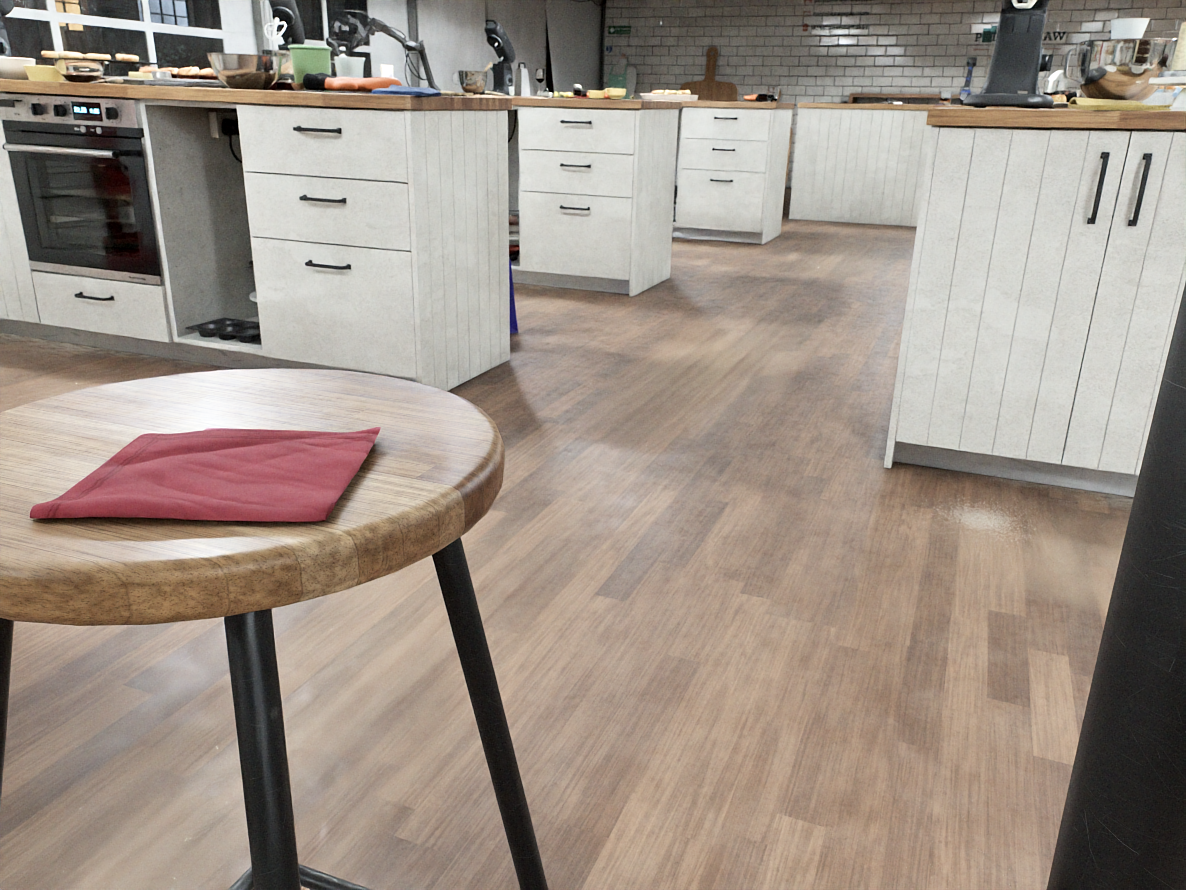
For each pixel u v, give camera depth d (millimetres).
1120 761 443
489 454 537
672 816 1311
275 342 3163
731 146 6421
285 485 474
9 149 3257
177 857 1227
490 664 661
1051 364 2344
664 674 1630
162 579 403
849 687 1609
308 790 1345
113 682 1579
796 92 10567
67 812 1300
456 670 1628
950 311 2393
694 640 1735
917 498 2388
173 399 615
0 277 3548
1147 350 2259
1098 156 2176
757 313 4432
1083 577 2010
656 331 4043
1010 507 2349
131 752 1416
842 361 3640
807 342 3917
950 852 1265
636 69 11144
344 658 1655
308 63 3172
